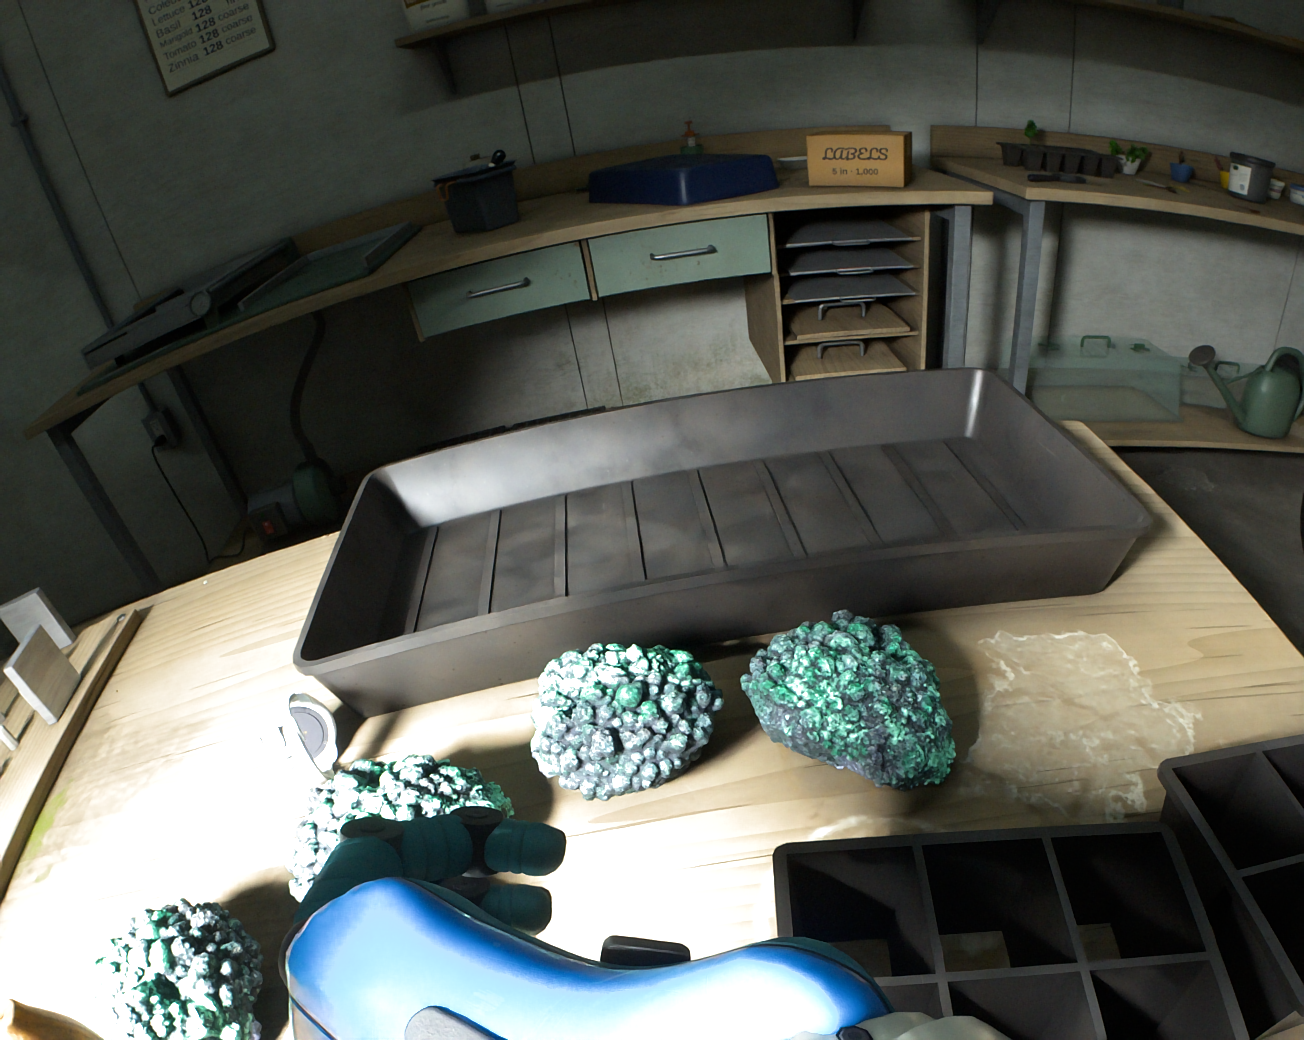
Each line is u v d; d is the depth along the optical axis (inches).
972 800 15.27
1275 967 10.25
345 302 68.70
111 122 43.88
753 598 17.39
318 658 17.67
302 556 24.84
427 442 85.13
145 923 12.85
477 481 23.41
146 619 24.63
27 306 56.71
